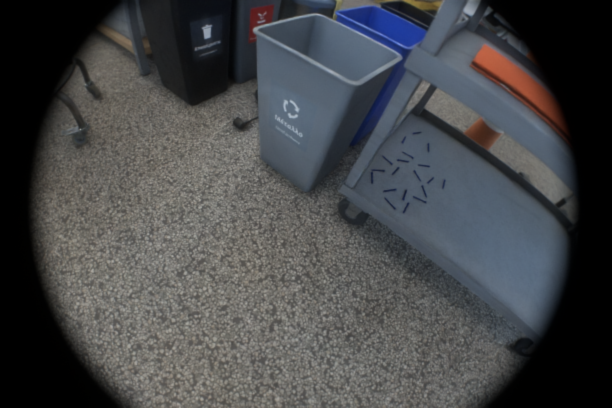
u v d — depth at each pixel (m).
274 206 0.746
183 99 0.914
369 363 0.560
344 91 0.452
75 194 0.634
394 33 0.798
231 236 0.668
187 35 0.684
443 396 0.538
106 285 0.534
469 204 0.686
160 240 0.622
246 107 0.969
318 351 0.556
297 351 0.548
